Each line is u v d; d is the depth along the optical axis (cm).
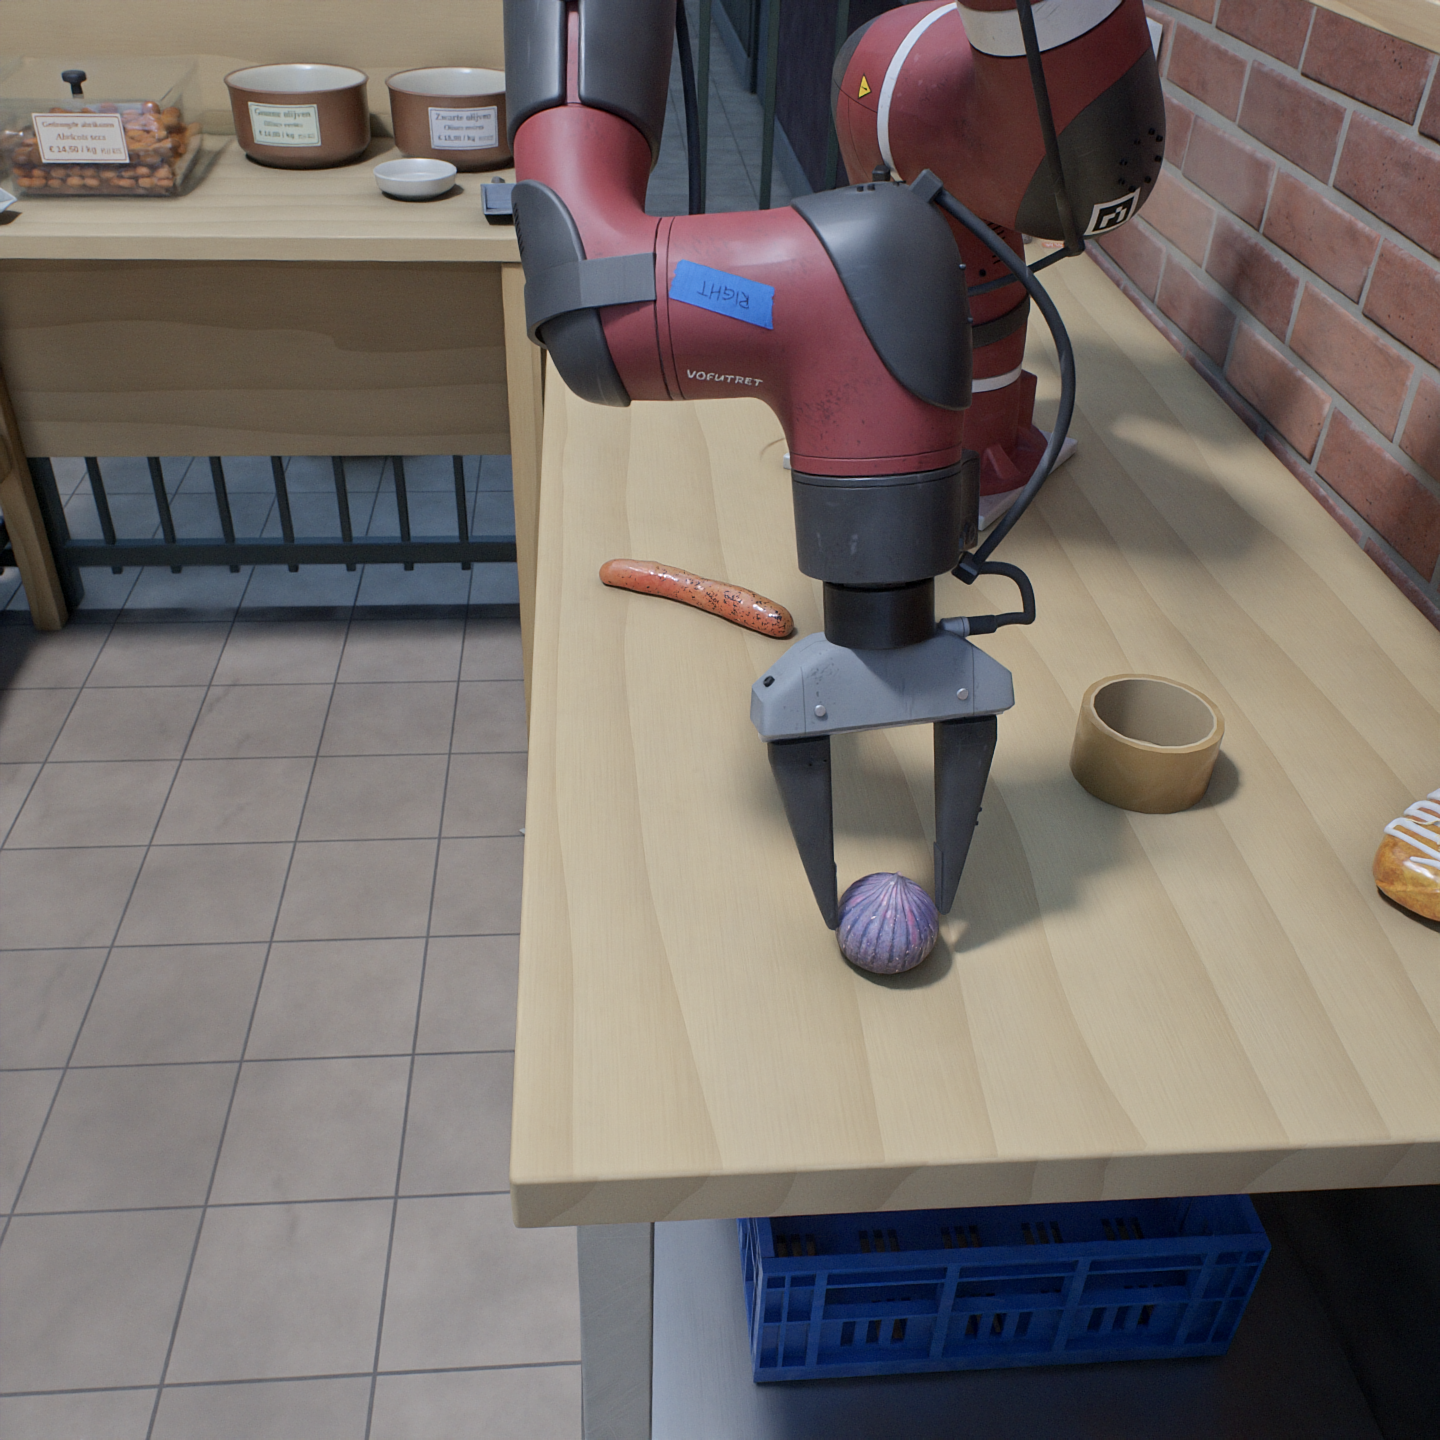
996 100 91.5
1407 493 117.6
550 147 66.2
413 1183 154.8
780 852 86.5
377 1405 134.5
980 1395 116.2
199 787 209.6
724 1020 75.3
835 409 65.2
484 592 258.1
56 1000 174.7
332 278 216.9
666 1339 119.4
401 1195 153.5
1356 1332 127.8
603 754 94.1
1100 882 85.2
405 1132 160.2
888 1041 74.4
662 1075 72.1
